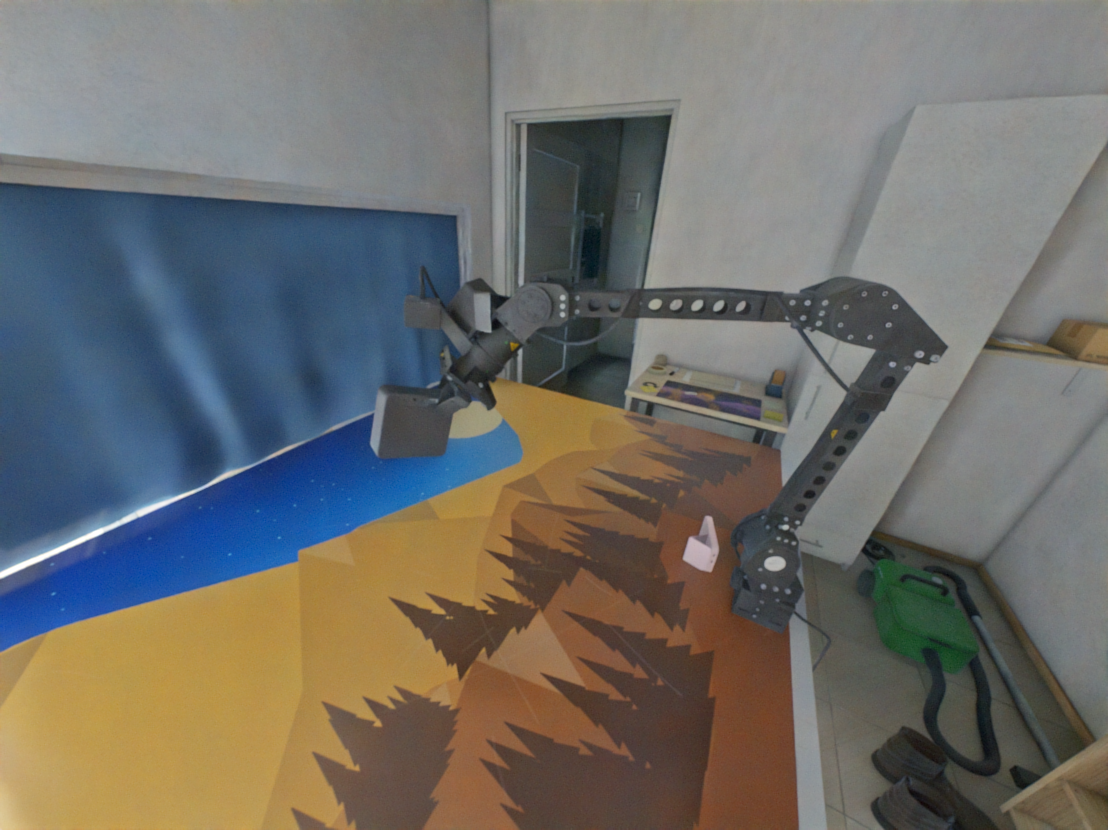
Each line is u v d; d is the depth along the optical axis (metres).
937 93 1.454
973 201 1.245
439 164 2.026
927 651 1.451
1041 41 1.306
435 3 1.769
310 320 1.067
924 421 1.529
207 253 0.830
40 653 0.570
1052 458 1.700
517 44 2.052
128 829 0.416
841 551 1.883
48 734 0.485
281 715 0.517
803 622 0.690
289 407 1.069
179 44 1.104
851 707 1.368
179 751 0.478
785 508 0.595
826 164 1.672
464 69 2.009
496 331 0.548
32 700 0.517
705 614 0.690
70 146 0.985
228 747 0.484
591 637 0.640
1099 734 1.280
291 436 1.099
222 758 0.474
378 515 0.870
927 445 1.894
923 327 0.425
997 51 1.355
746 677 0.595
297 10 1.325
